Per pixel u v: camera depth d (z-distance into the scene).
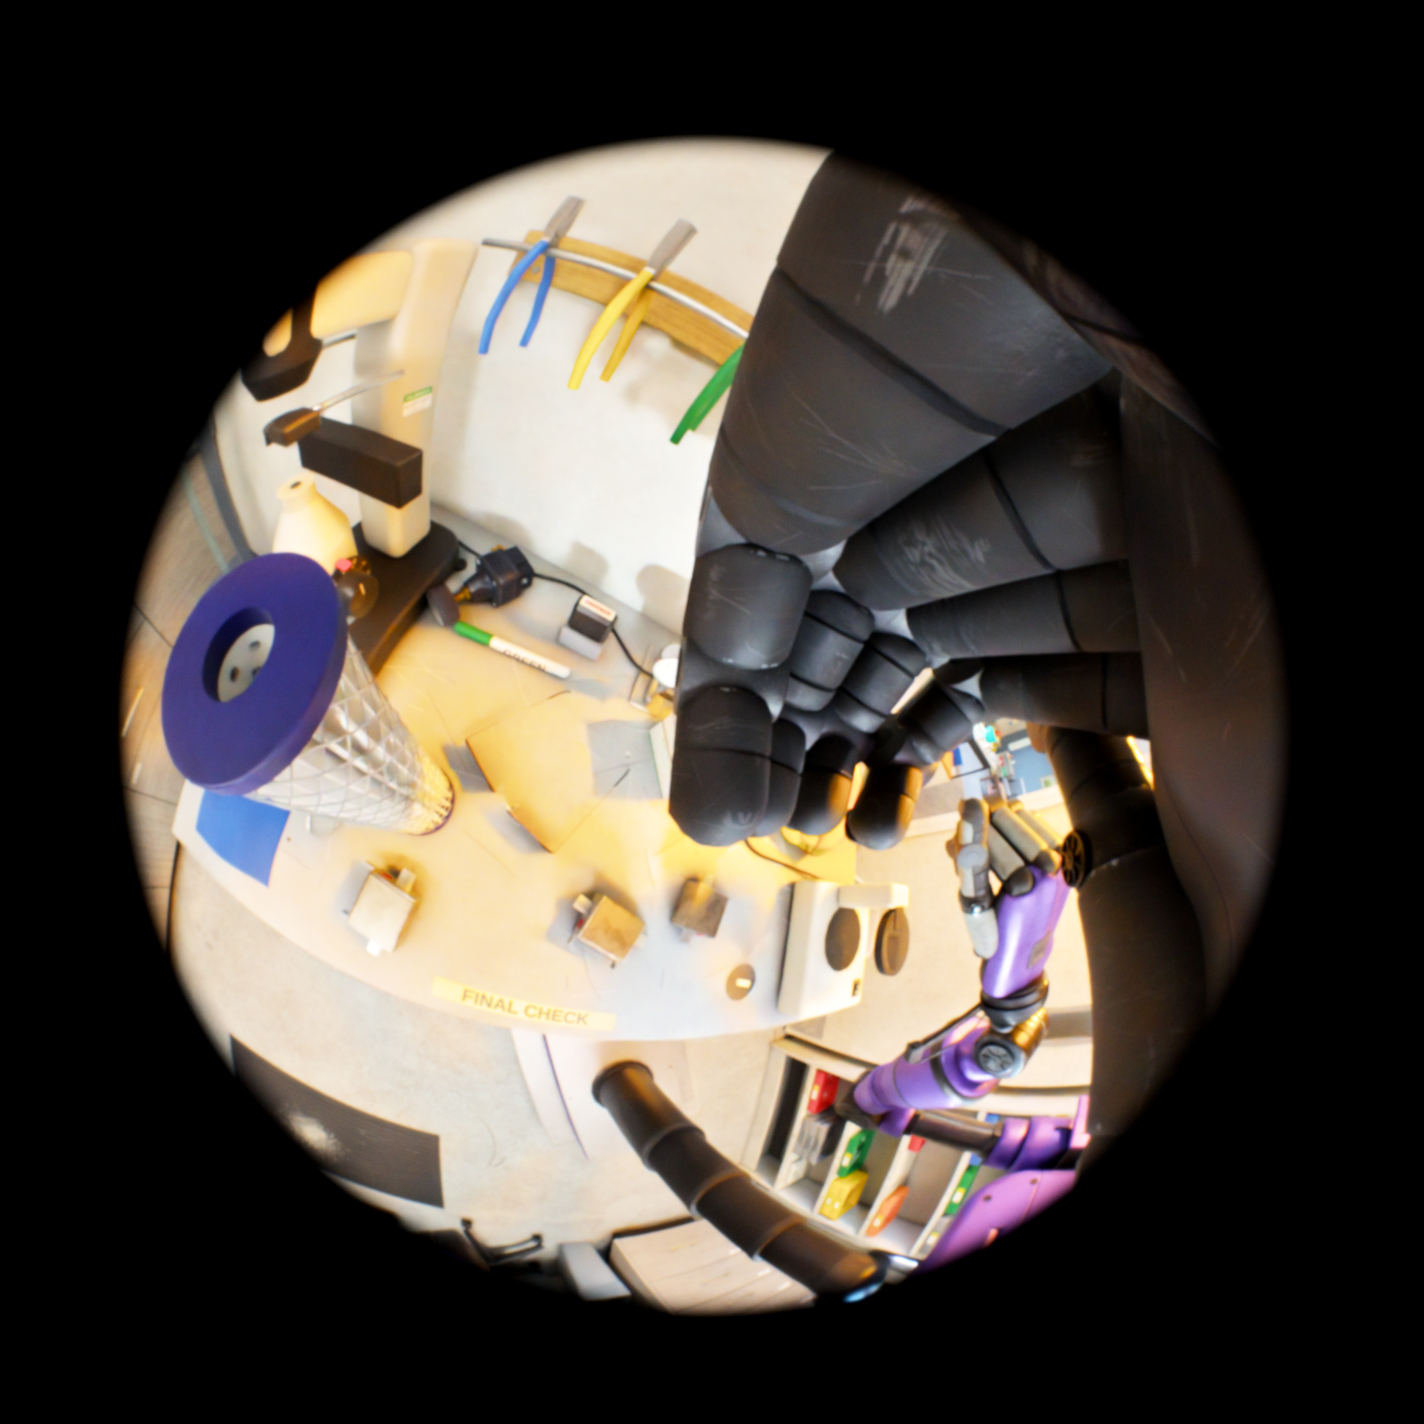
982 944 0.207
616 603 0.403
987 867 0.213
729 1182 0.219
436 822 0.207
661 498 0.279
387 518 0.166
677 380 0.176
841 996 0.333
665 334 0.140
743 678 0.062
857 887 0.369
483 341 0.089
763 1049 1.116
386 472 0.109
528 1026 0.187
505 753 0.269
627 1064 0.619
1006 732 6.935
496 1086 0.532
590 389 0.183
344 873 0.146
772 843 0.420
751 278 0.091
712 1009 0.286
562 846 0.272
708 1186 0.208
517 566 0.287
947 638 0.072
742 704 0.060
